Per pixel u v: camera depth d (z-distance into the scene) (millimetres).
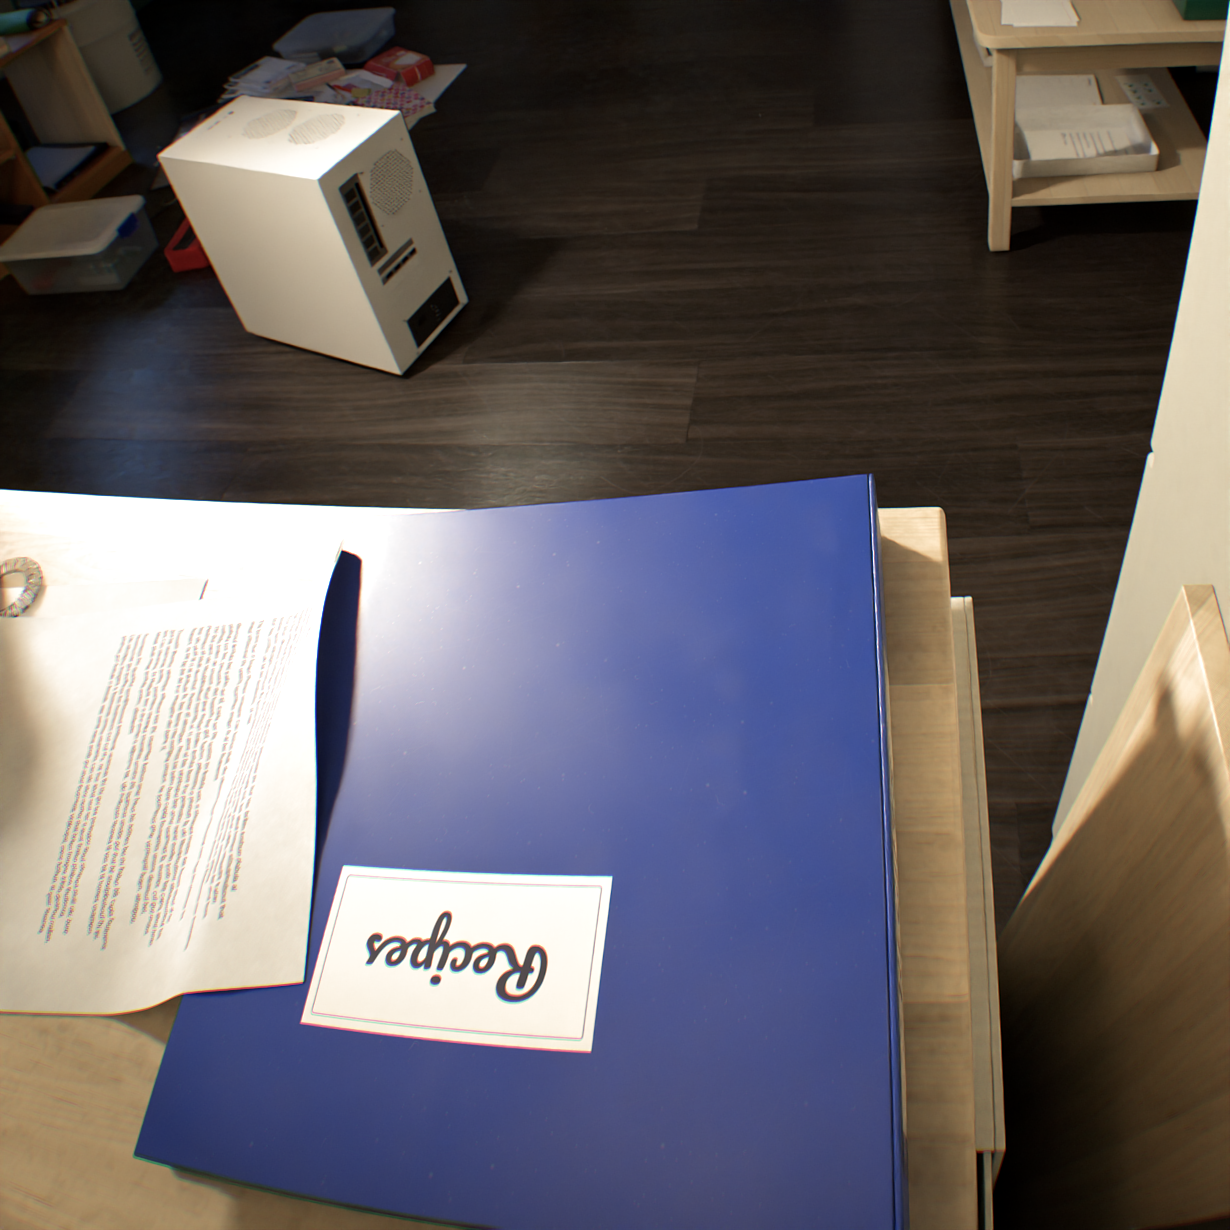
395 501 1501
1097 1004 513
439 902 323
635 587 423
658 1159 248
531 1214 238
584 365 1708
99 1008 313
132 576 493
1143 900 461
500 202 2153
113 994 318
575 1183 244
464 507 1480
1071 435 1469
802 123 2281
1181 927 405
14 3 3348
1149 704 488
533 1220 236
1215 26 1503
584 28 2859
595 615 414
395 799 359
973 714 450
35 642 458
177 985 306
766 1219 230
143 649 453
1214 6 1503
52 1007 312
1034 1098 624
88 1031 306
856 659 376
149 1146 257
